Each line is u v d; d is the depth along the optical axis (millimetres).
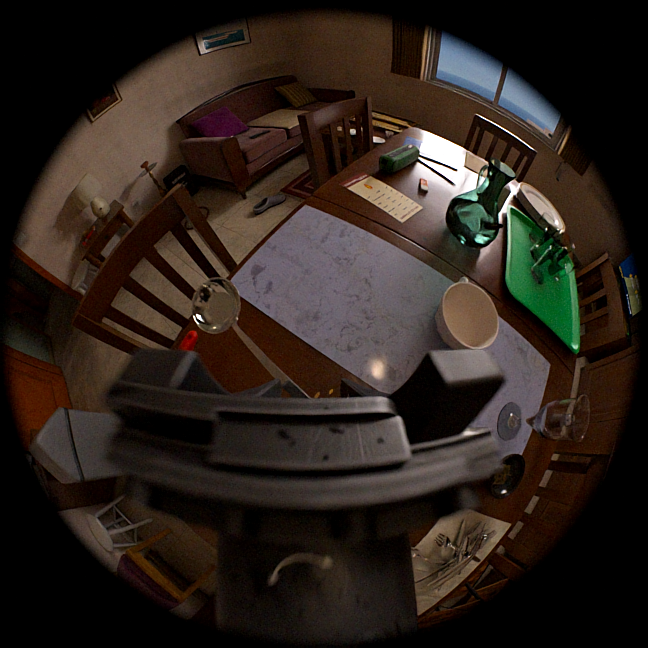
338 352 383
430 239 454
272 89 1345
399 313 399
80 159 529
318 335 395
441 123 1329
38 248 558
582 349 370
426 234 459
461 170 563
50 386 907
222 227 1512
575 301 363
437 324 348
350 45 836
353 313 404
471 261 432
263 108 1486
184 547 764
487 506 258
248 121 1493
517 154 1028
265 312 415
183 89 810
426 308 399
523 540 495
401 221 473
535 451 278
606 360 616
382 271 429
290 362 384
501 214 488
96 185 738
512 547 201
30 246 462
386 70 1030
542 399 315
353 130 1199
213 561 741
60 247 792
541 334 362
